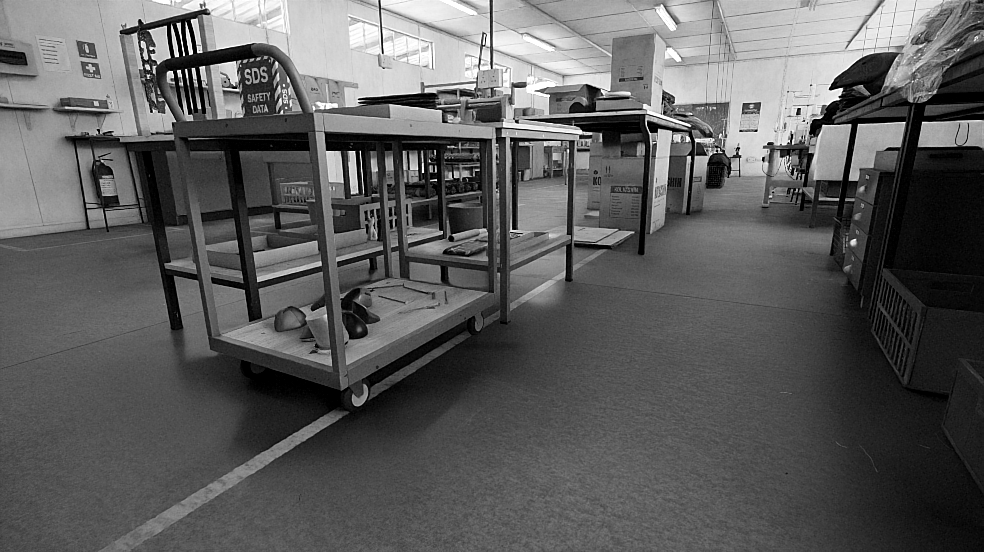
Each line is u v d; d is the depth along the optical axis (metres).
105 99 4.699
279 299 2.347
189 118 5.401
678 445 1.152
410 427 1.239
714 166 8.869
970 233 1.895
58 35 4.340
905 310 1.484
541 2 7.547
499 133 1.760
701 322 1.977
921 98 1.721
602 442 1.167
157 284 2.642
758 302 2.230
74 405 1.364
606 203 4.208
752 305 2.187
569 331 1.892
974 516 0.920
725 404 1.336
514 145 3.565
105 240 4.046
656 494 0.988
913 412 1.286
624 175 4.075
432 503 0.969
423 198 5.063
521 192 8.514
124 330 1.948
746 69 12.460
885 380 1.466
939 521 0.909
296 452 1.139
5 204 4.157
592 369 1.559
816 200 4.293
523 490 1.004
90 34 4.541
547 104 14.005
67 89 4.437
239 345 1.356
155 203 1.826
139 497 0.994
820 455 1.109
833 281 2.573
